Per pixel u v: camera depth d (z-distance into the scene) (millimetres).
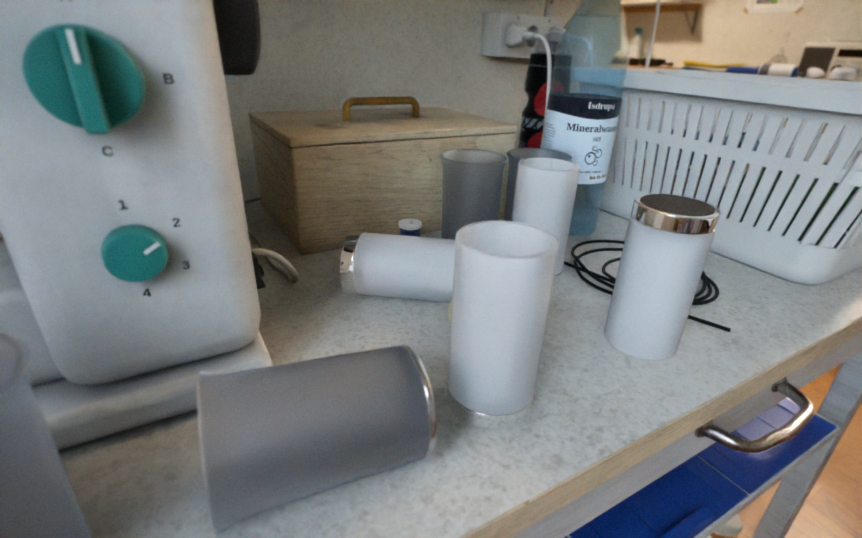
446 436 294
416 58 782
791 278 516
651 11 2872
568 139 561
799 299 484
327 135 492
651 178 630
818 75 1545
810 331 428
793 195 486
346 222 540
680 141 575
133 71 208
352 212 539
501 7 823
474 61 839
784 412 715
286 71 689
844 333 449
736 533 799
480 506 250
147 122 230
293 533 232
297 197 498
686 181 648
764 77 711
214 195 260
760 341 409
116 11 208
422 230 602
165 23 218
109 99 208
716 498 570
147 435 284
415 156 553
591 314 438
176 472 261
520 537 315
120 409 271
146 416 280
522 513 258
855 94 409
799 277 510
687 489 580
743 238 546
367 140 514
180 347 284
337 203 525
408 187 565
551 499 269
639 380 353
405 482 262
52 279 237
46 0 195
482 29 819
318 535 232
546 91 754
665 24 2833
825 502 1164
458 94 849
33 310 248
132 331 266
